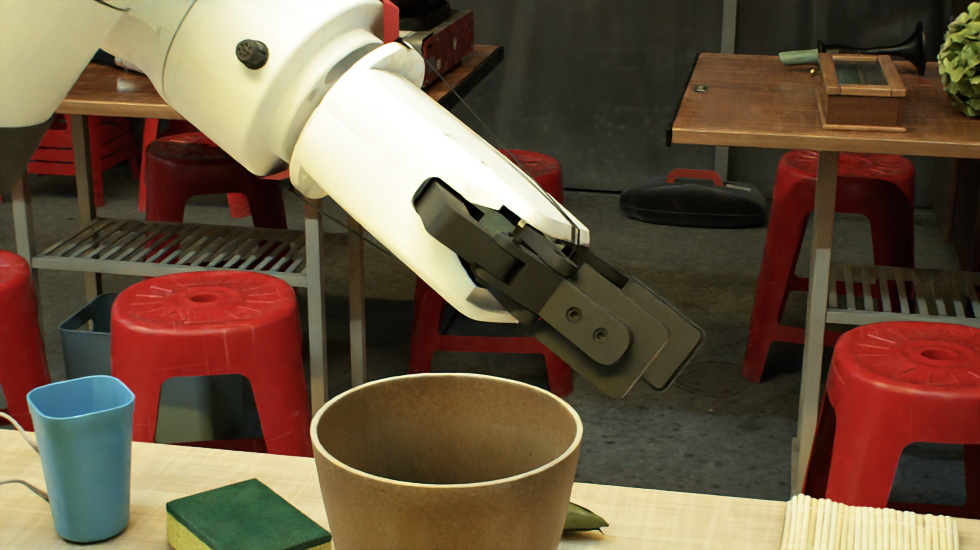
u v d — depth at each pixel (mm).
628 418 3034
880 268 2692
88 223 2928
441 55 2547
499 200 539
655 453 2880
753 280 3860
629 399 3126
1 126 541
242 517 982
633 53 4488
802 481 2584
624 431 2975
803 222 3407
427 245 545
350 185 557
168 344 2217
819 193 2671
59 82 552
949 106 2399
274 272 2657
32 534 1025
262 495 1013
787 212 3130
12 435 1176
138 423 2249
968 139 2185
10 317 2396
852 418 2079
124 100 2405
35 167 4439
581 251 617
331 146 561
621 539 1023
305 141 567
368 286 3797
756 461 2849
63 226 4277
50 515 1051
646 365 522
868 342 2185
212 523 972
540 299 524
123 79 2567
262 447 2627
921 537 1009
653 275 3893
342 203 560
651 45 4465
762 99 2442
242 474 1114
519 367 3290
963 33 2265
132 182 4733
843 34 4367
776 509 1066
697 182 4388
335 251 4071
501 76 4591
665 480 2771
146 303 2324
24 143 556
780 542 1011
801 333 3155
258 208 3219
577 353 529
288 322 2297
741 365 3308
